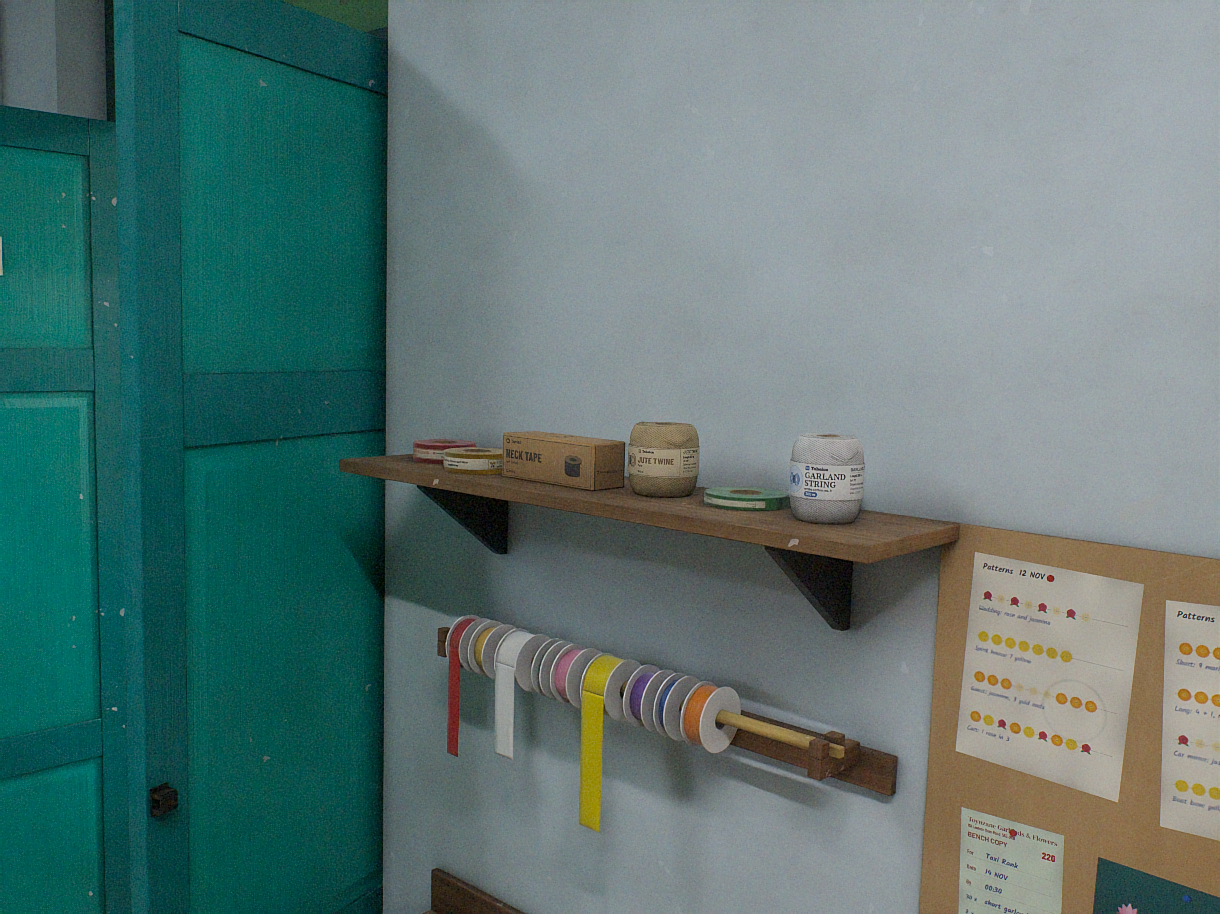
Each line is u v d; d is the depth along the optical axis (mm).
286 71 1657
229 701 1646
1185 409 1055
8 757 2642
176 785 1569
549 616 1647
